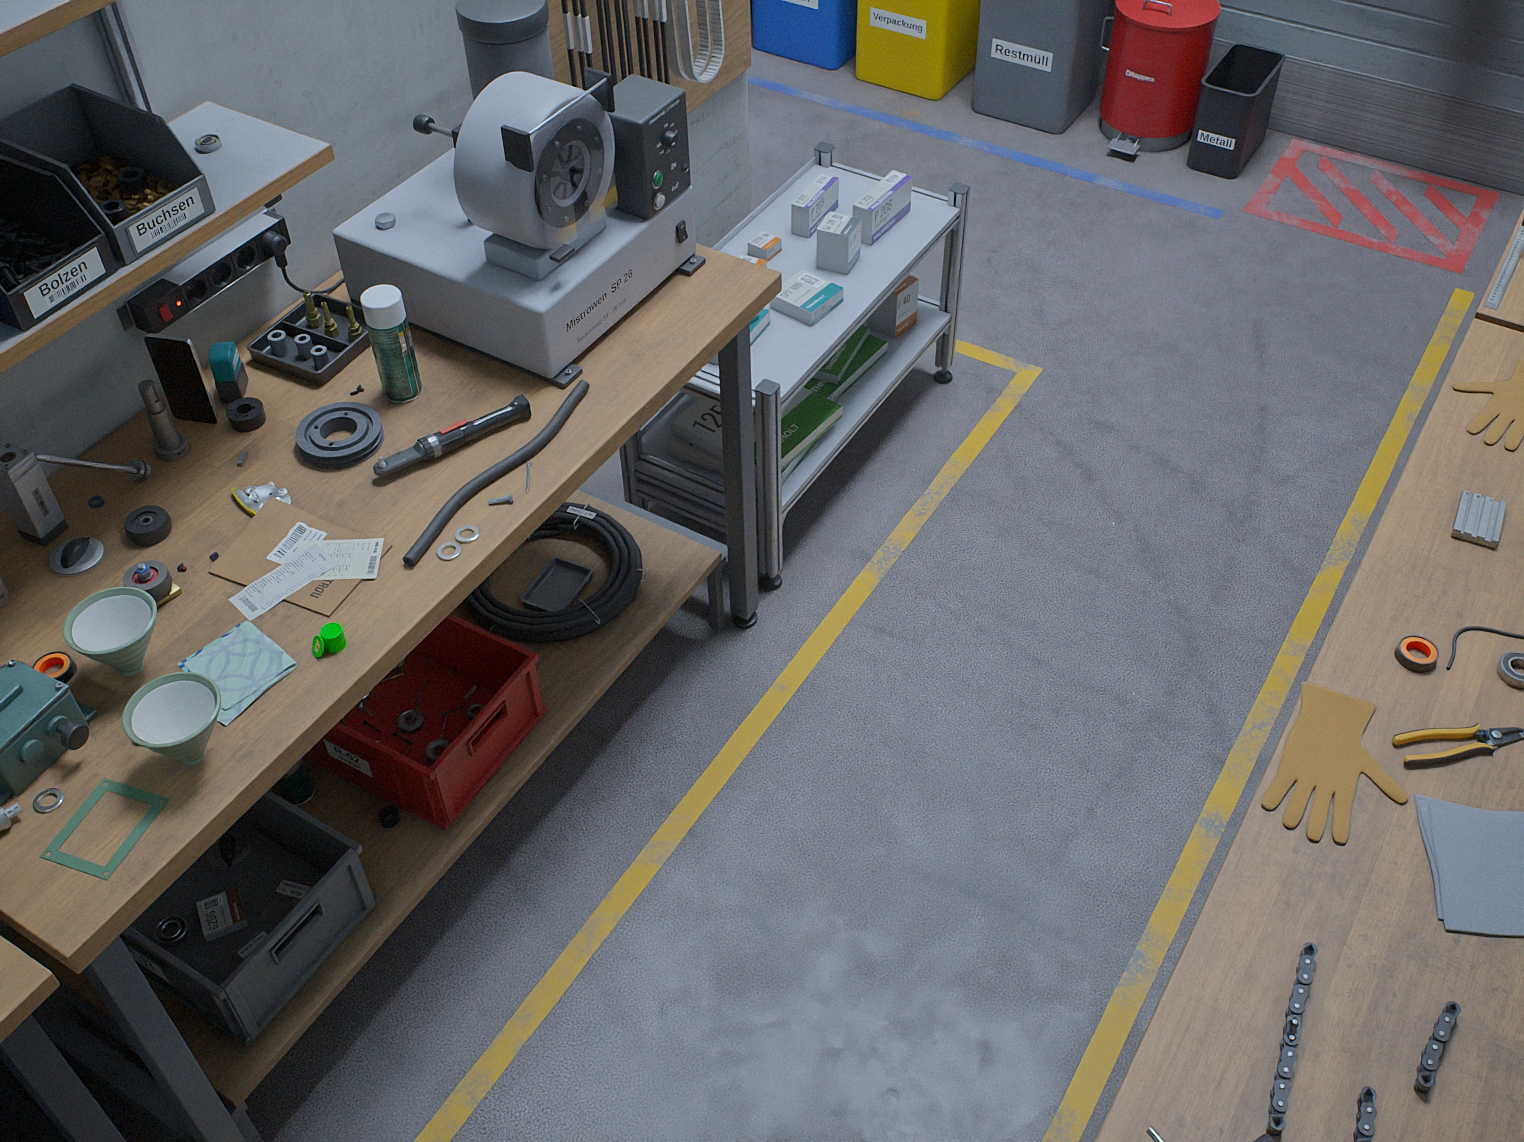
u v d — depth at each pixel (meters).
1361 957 1.639
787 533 3.402
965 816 2.845
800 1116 2.432
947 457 3.582
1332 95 4.498
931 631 3.183
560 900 2.725
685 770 2.930
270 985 2.275
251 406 2.311
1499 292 2.518
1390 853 1.734
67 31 1.998
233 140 2.114
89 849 1.760
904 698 3.053
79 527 2.153
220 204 1.993
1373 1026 1.582
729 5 3.367
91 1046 2.339
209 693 1.820
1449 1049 1.562
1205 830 2.815
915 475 3.537
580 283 2.329
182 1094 2.028
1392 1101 1.523
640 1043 2.526
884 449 3.606
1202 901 2.707
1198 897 2.713
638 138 2.333
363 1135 2.419
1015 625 3.193
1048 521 3.420
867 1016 2.556
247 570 2.081
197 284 2.316
